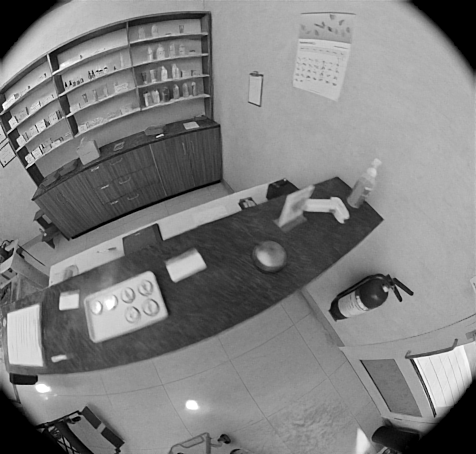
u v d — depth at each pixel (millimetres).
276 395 854
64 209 1322
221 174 2266
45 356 191
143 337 302
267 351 1096
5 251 439
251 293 382
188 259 422
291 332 1186
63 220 1388
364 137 507
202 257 440
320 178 829
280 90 777
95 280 375
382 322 635
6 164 705
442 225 305
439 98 160
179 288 385
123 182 1529
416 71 177
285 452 469
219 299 372
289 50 558
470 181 165
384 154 458
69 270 646
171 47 977
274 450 498
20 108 513
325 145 708
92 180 1343
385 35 172
